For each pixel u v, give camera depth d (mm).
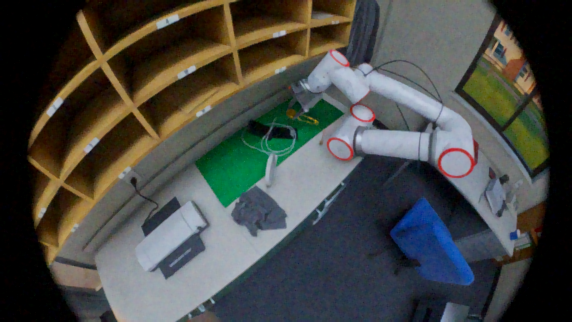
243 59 505
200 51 325
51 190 141
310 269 1354
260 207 687
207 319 1080
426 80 1265
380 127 2133
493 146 956
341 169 816
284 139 900
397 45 1265
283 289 1266
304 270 1351
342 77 497
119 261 544
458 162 343
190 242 606
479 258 935
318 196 750
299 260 1396
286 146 878
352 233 1505
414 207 1114
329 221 1570
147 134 349
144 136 346
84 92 263
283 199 744
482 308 813
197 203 727
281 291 1257
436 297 1078
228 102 787
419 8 837
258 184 778
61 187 261
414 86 1414
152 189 721
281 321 1115
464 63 846
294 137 901
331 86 1376
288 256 1414
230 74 414
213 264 599
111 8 178
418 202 1132
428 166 1818
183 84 438
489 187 842
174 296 510
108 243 579
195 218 621
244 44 335
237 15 489
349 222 1559
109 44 193
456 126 367
